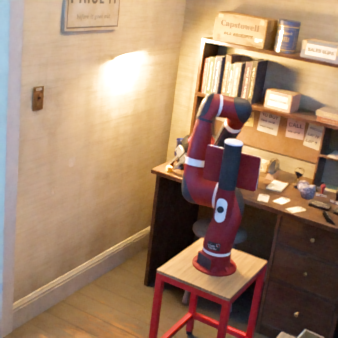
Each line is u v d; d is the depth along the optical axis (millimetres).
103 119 3306
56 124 2969
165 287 3676
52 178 3057
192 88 3850
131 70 3415
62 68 2895
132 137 3619
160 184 3456
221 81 3562
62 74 2907
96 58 3105
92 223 3492
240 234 3431
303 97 3490
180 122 3953
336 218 3030
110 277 3708
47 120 2902
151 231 3546
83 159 3245
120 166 3590
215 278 2702
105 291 3549
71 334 3117
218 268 2745
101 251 3663
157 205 3494
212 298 2601
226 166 2621
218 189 2677
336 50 3154
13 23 2517
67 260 3372
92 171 3349
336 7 3280
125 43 3293
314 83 3438
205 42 3521
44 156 2955
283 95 3372
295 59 3256
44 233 3122
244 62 3511
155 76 3660
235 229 2723
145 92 3610
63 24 2800
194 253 2908
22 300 3101
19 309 3089
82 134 3177
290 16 3420
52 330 3130
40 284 3212
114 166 3532
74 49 2934
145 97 3625
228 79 3502
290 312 3194
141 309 3416
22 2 2529
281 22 3296
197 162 2777
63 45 2857
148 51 3516
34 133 2846
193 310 3181
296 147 3567
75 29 2872
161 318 3356
